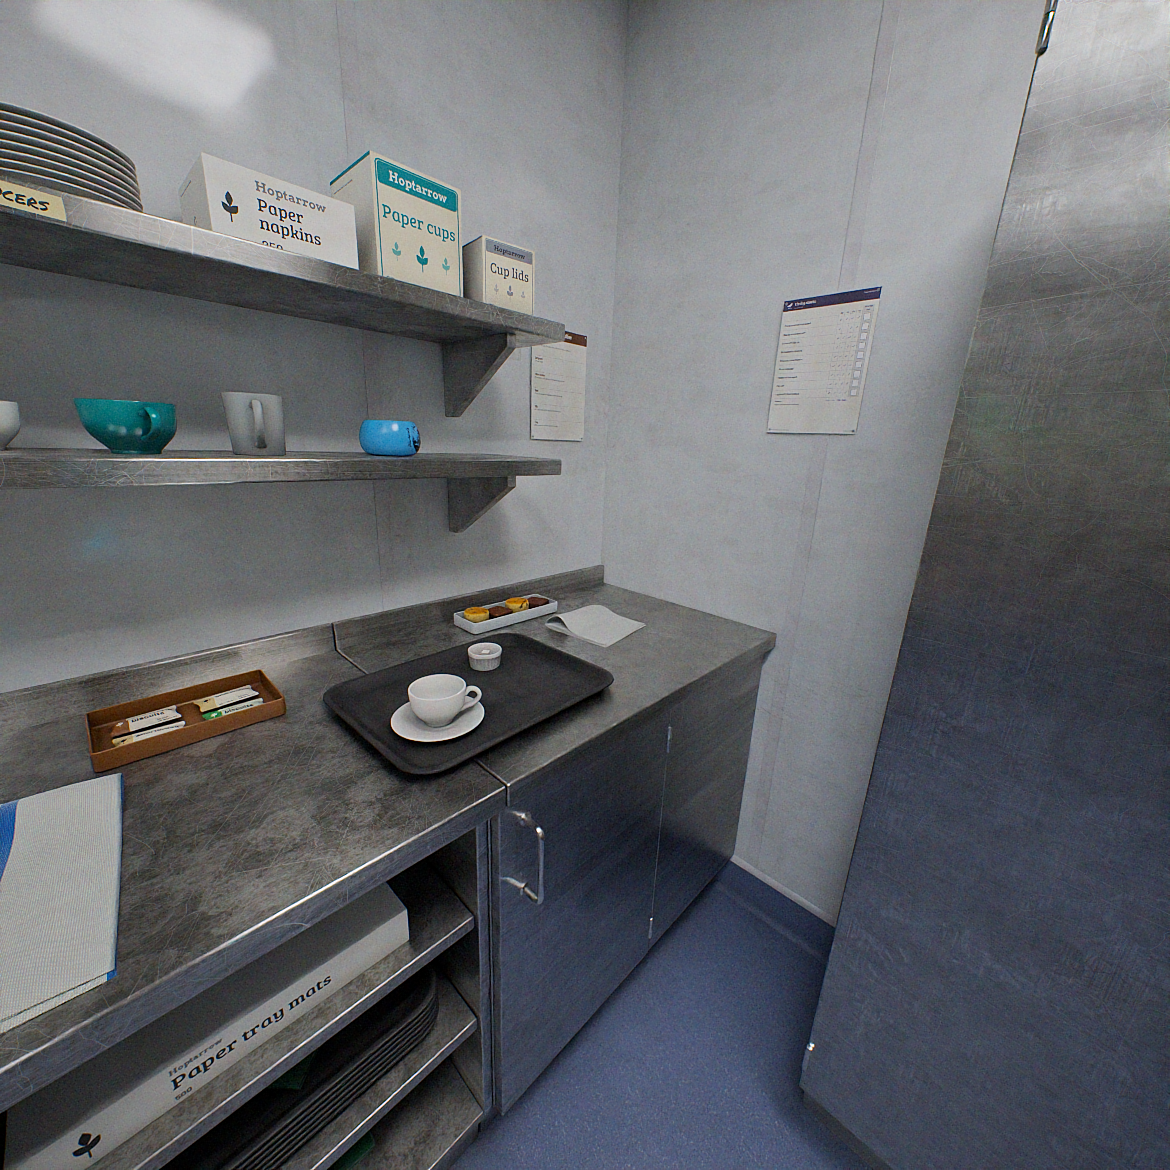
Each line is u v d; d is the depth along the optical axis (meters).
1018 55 0.854
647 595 1.614
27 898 0.505
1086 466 0.569
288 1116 0.675
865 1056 0.885
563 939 0.949
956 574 0.671
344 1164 0.837
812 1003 1.290
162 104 0.764
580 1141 1.018
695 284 1.328
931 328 1.000
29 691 0.786
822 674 1.273
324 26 0.883
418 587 1.258
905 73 0.960
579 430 1.527
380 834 0.612
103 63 0.715
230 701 0.871
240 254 0.655
